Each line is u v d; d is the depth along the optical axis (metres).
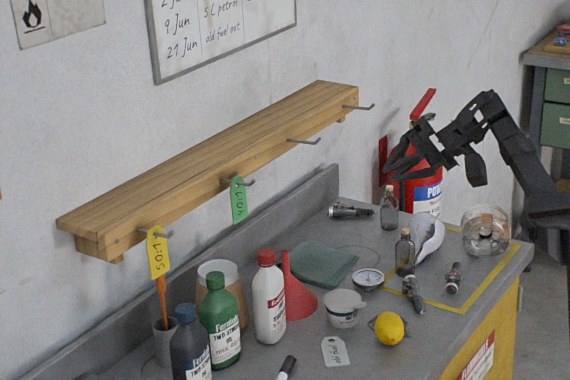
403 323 1.592
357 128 2.175
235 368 1.490
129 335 1.530
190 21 1.536
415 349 1.520
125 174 1.492
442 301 1.653
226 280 1.548
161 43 1.484
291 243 1.879
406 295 1.674
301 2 1.840
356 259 1.801
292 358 1.482
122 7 1.405
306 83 1.925
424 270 1.758
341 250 1.843
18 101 1.271
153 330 1.479
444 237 1.879
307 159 1.999
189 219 1.669
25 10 1.247
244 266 1.798
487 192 3.113
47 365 1.381
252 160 1.616
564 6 3.395
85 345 1.441
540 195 1.306
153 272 1.378
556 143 3.160
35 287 1.375
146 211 1.393
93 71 1.381
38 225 1.352
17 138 1.283
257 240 1.816
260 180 1.850
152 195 1.441
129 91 1.458
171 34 1.501
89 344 1.448
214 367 1.480
